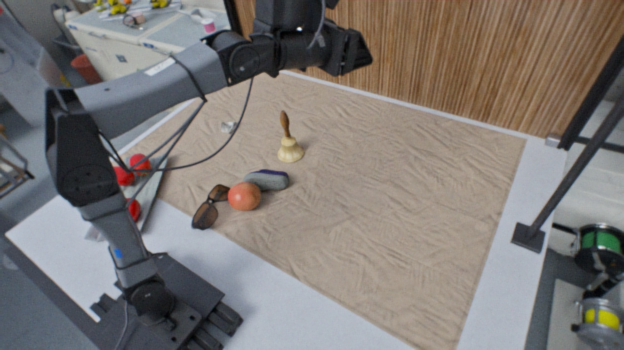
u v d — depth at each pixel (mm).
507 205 821
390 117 1089
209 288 702
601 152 1398
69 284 793
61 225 919
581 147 1427
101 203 439
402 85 1099
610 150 1395
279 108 1183
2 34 2474
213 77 445
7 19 2599
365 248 779
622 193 1255
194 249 824
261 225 852
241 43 447
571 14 738
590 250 1008
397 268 739
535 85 876
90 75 3073
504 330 635
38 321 1629
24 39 2723
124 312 685
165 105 424
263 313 702
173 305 666
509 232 772
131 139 2530
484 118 1018
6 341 1578
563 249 1414
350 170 949
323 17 487
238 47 443
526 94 904
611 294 1253
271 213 875
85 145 382
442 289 698
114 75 2777
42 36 3414
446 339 634
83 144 380
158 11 2507
